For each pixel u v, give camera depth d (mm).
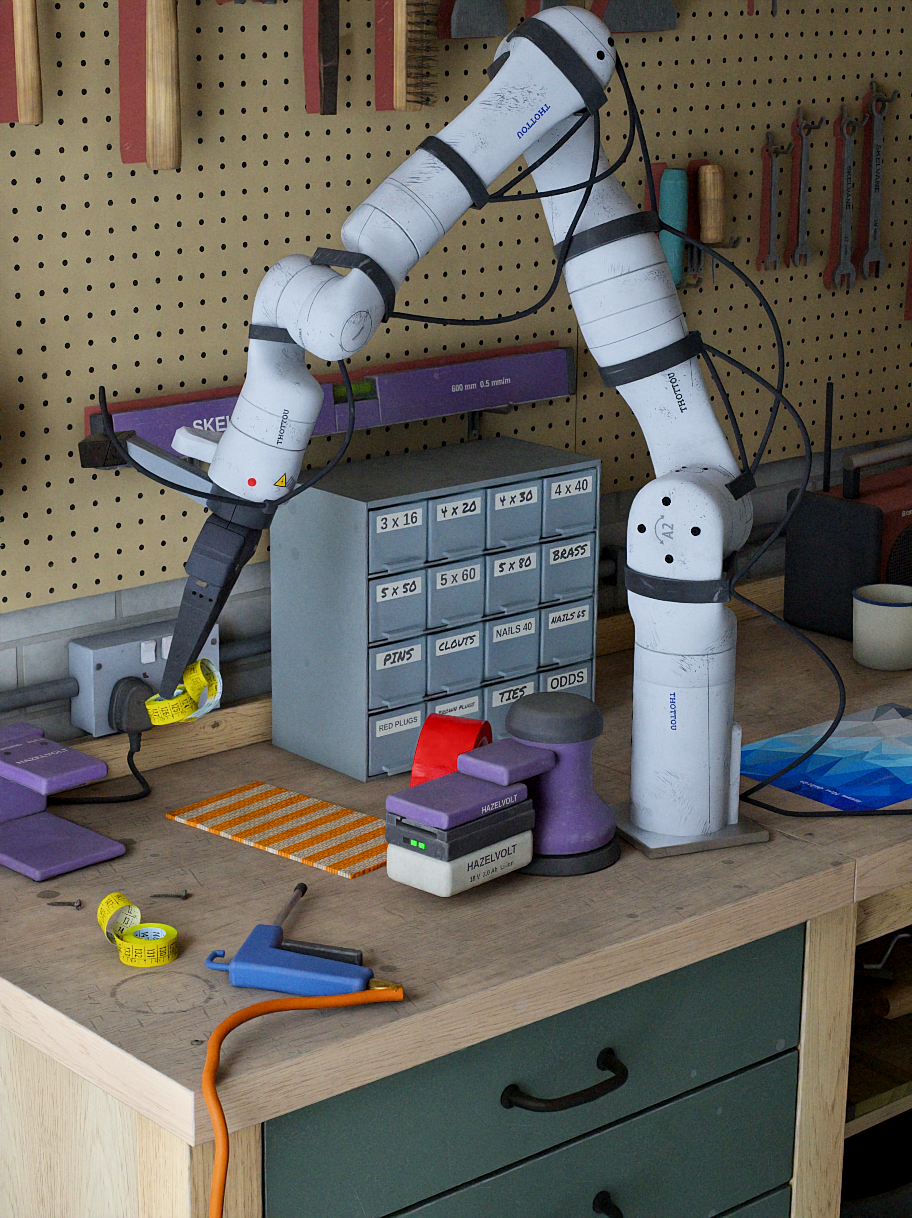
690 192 2830
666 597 2261
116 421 2359
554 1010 2073
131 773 2494
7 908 2165
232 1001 1988
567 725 2232
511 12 2604
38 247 2296
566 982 2075
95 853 2255
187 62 2358
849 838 2345
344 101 2488
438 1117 2057
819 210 2978
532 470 2544
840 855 2303
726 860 2289
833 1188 2434
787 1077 2352
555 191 2204
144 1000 1988
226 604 2555
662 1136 2250
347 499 2424
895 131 3038
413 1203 2059
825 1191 2427
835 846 2325
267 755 2556
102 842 2279
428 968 2053
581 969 2084
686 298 2862
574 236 2241
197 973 2039
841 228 2988
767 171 2905
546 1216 2170
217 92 2388
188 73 2362
